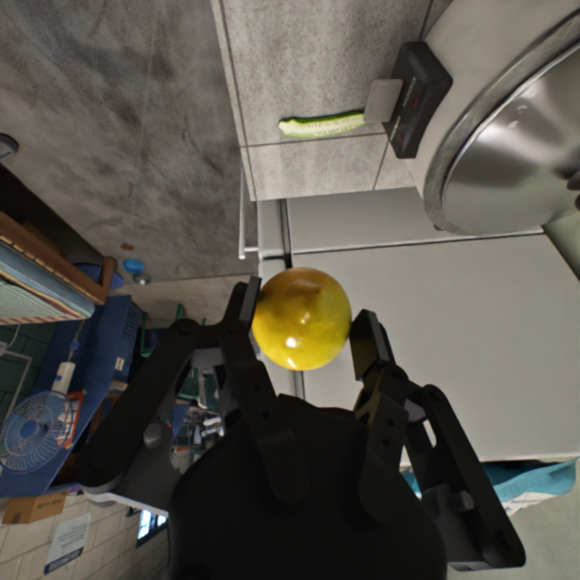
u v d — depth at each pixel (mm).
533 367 376
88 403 1938
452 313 422
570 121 188
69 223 1570
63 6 796
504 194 243
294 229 528
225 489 73
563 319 405
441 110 230
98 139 1148
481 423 347
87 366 2074
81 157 1215
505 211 263
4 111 1034
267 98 322
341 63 295
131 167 1272
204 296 2461
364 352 142
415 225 512
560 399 354
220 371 119
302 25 266
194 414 3757
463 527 90
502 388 365
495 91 190
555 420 343
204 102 1043
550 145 201
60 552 2150
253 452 80
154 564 3462
